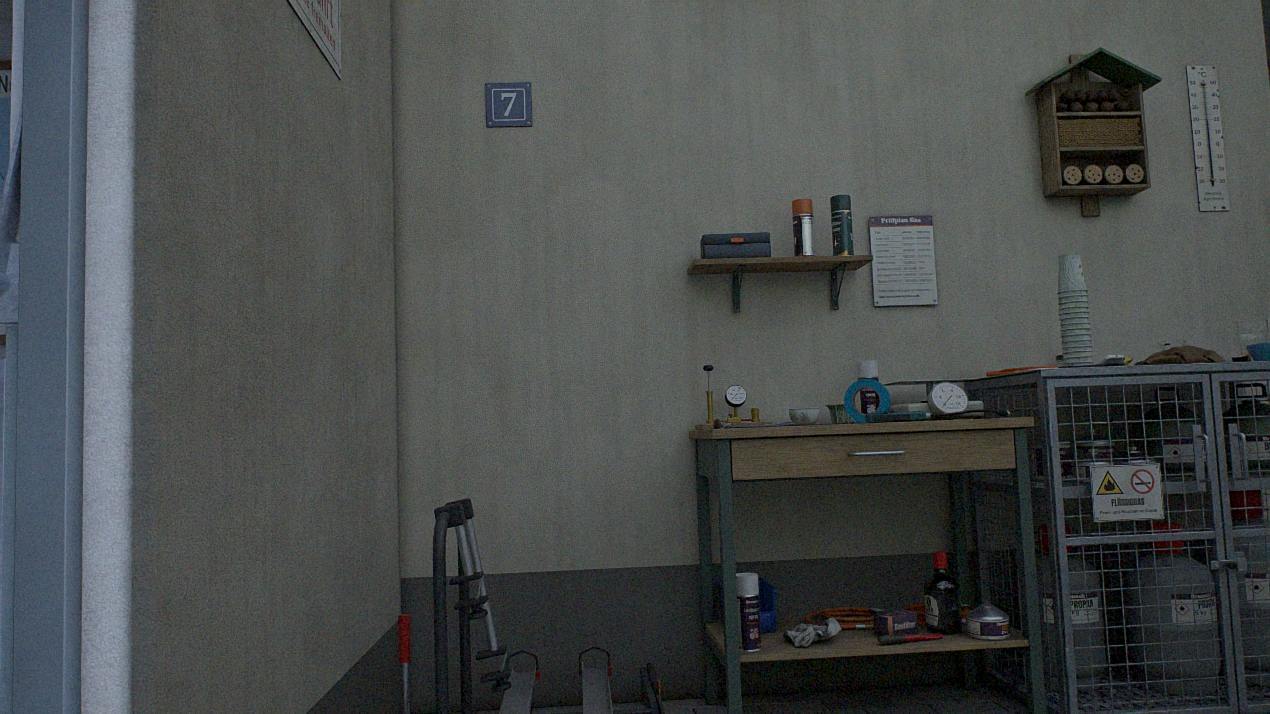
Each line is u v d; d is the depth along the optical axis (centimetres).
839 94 303.6
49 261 118.0
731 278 296.1
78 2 122.4
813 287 297.5
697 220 297.0
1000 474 296.2
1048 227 304.3
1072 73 308.0
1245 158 310.8
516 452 287.1
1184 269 306.1
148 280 122.7
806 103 302.6
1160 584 254.4
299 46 192.4
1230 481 247.4
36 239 118.2
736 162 299.5
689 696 284.1
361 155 247.1
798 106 302.4
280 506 170.7
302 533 183.7
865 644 242.7
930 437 243.4
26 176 118.7
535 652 282.3
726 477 239.0
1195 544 274.5
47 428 116.3
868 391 282.0
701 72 301.3
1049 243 303.8
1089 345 253.3
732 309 295.3
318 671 191.4
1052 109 297.5
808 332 296.2
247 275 157.3
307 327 191.8
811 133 301.9
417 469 284.8
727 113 300.7
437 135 294.0
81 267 121.2
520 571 284.1
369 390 247.6
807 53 304.1
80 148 121.8
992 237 302.8
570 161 296.0
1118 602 295.1
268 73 171.7
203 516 135.5
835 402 294.8
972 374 298.4
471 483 285.4
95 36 125.0
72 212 119.4
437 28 297.0
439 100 295.0
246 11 160.8
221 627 140.8
